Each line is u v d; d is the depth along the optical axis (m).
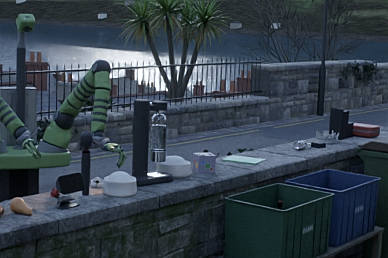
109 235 3.646
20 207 3.362
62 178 3.472
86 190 3.761
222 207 4.349
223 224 4.383
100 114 4.047
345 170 5.529
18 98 4.311
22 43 4.272
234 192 4.431
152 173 4.195
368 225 4.867
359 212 4.743
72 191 3.502
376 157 5.241
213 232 4.312
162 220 3.949
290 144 5.540
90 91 4.195
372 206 4.887
